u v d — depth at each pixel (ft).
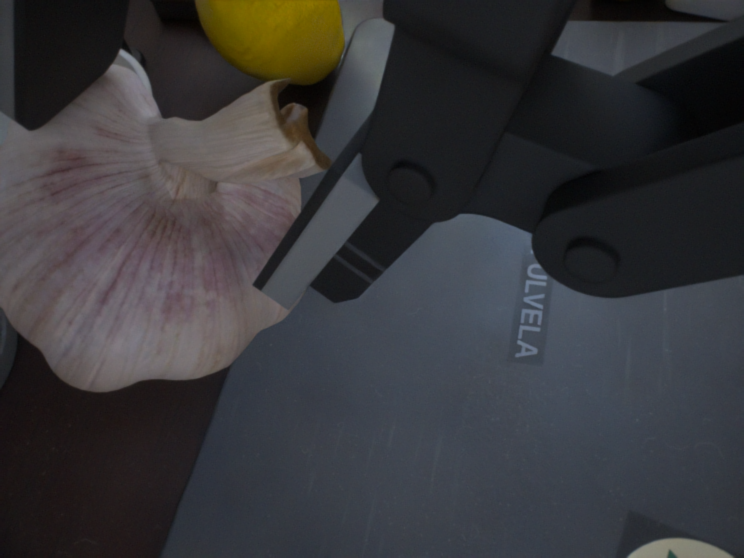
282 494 0.796
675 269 0.222
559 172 0.237
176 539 0.789
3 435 0.984
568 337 0.842
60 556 0.880
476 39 0.177
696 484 0.734
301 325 0.910
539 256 0.245
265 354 0.896
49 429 0.978
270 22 1.088
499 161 0.245
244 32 1.097
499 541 0.734
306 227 0.300
